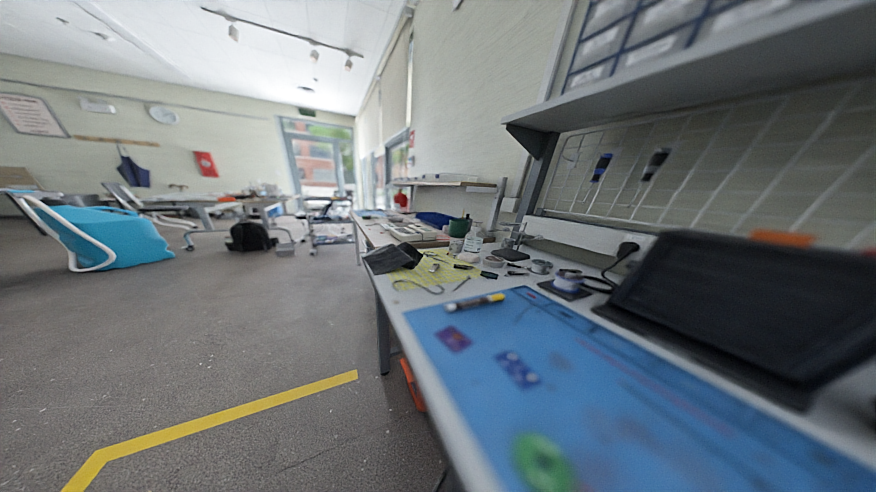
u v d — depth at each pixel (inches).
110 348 36.47
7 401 27.49
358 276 69.48
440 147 53.61
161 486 20.72
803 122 12.97
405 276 18.91
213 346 38.02
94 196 128.21
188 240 83.09
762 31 9.02
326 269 73.71
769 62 10.65
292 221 155.20
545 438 6.78
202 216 81.39
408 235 31.88
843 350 7.58
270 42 81.14
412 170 73.20
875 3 7.32
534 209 31.05
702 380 9.45
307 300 54.09
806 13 8.18
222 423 26.26
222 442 24.38
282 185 167.85
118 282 58.16
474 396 8.28
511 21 30.43
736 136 15.13
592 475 6.13
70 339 37.96
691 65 11.20
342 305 52.68
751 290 9.35
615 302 13.80
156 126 127.57
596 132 22.80
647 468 6.35
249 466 22.48
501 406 7.95
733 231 14.61
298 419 27.12
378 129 105.91
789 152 13.48
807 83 12.72
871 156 11.48
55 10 70.26
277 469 22.35
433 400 8.13
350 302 54.18
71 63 105.21
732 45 9.70
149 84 119.39
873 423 8.04
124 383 30.59
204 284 59.42
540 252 28.84
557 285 17.32
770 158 14.09
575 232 22.92
